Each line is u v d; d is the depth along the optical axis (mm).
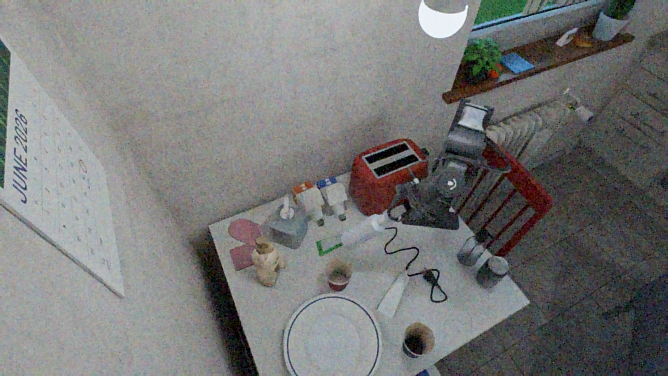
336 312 1009
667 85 1865
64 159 435
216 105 898
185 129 906
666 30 1841
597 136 2288
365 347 954
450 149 769
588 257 2033
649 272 1994
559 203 2257
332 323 991
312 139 1164
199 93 852
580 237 2111
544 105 1813
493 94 1498
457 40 1148
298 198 1199
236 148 1036
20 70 409
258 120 999
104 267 429
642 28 1704
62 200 387
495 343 1722
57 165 409
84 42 664
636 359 1374
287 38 856
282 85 950
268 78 913
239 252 1140
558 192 2311
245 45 819
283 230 1089
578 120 2202
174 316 673
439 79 1251
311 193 1164
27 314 268
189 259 1094
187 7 703
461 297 1088
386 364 965
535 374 1648
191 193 1082
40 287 297
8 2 464
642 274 1984
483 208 2205
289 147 1140
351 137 1254
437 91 1297
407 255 1165
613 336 1770
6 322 244
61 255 350
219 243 1159
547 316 1815
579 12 1531
